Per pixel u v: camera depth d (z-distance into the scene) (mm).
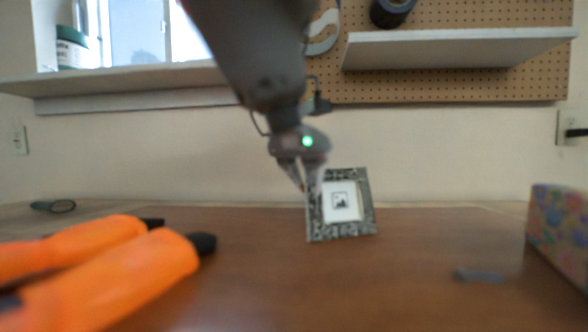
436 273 151
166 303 122
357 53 316
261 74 125
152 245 136
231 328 104
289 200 436
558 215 150
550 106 380
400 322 106
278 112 162
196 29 121
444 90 370
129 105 431
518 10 348
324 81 385
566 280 135
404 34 277
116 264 112
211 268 164
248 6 103
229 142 434
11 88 385
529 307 112
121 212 345
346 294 131
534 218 188
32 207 364
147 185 458
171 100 423
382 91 379
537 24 347
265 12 108
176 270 128
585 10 359
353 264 168
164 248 135
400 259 174
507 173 398
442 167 406
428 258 174
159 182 455
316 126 418
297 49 137
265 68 124
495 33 268
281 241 219
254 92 139
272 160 431
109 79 360
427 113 399
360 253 188
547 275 142
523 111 385
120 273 107
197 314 114
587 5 358
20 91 403
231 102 414
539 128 385
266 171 434
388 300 124
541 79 355
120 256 122
